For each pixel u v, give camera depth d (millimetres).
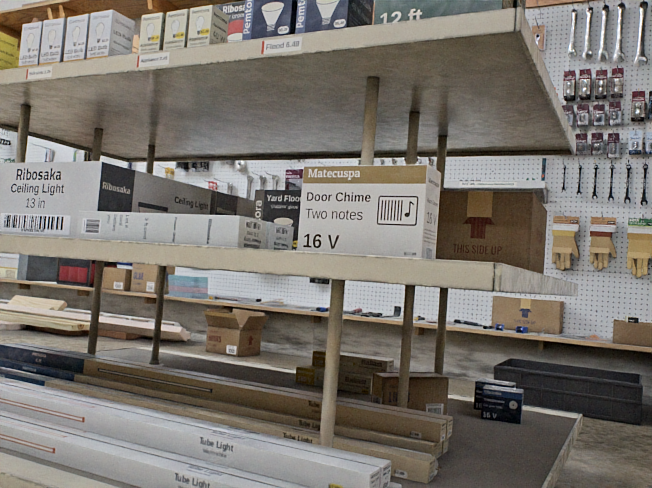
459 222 1235
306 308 3708
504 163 3453
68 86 1321
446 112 1298
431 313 3567
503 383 1647
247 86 1222
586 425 2279
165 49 1165
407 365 1324
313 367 1868
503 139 1494
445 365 3204
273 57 1010
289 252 842
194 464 904
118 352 2178
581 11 3338
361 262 794
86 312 4128
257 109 1391
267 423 1178
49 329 3808
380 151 1743
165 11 4471
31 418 1084
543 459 1208
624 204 3168
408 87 1151
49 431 1013
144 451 947
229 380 1398
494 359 3098
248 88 1235
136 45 4737
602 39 3235
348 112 1357
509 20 841
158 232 967
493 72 1036
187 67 1133
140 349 2294
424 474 1010
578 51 3328
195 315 3935
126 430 991
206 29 1124
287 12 1051
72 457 955
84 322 3802
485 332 3010
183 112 1470
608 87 3247
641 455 1901
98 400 1103
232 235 905
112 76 1225
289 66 1085
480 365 3126
